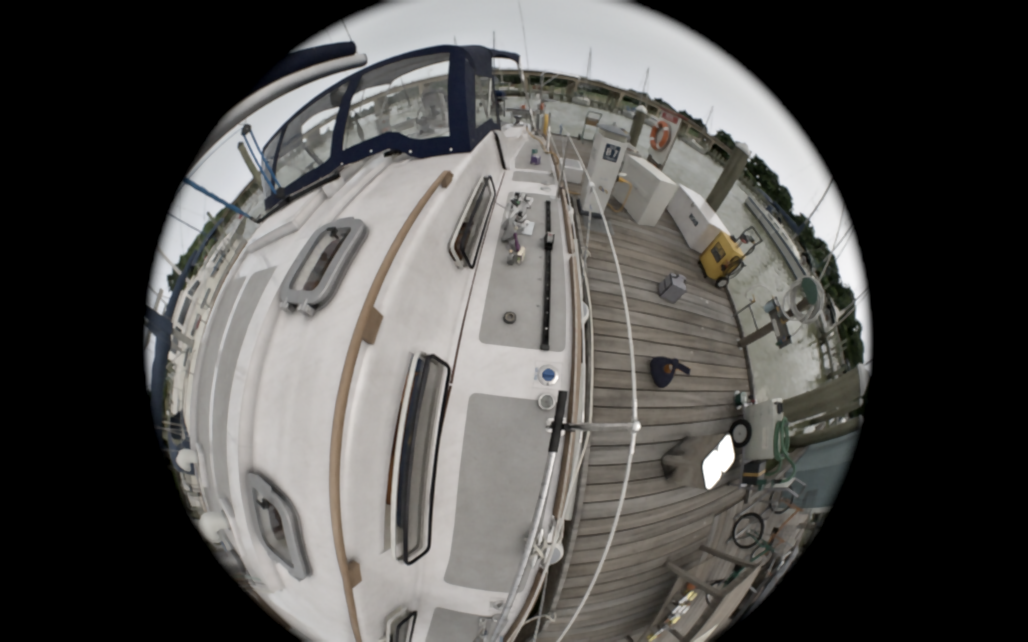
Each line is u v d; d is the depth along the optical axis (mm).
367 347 513
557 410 724
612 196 2500
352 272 572
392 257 536
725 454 790
